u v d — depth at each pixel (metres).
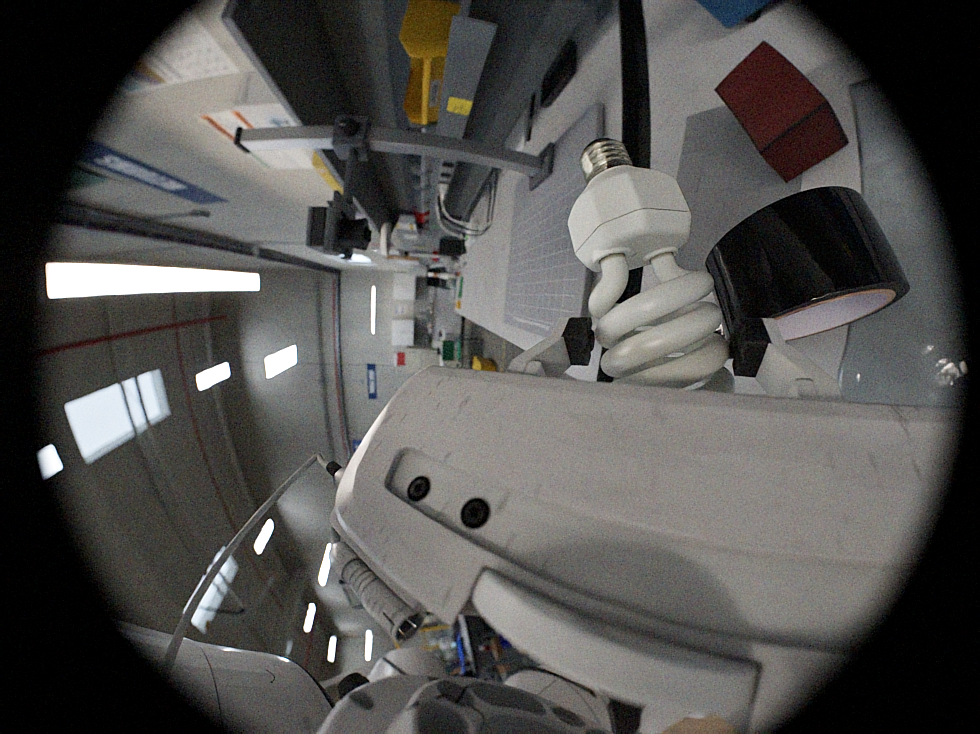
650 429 0.056
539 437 0.067
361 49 0.386
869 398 0.081
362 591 0.058
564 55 0.372
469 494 0.064
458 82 0.367
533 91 0.554
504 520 0.056
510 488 0.060
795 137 0.084
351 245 0.408
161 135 0.437
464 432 0.078
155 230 1.225
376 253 3.740
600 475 0.053
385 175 1.136
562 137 0.395
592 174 0.111
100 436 2.332
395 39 0.368
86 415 2.081
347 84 0.498
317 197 1.363
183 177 0.757
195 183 0.851
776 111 0.083
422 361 7.199
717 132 0.159
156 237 1.255
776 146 0.094
